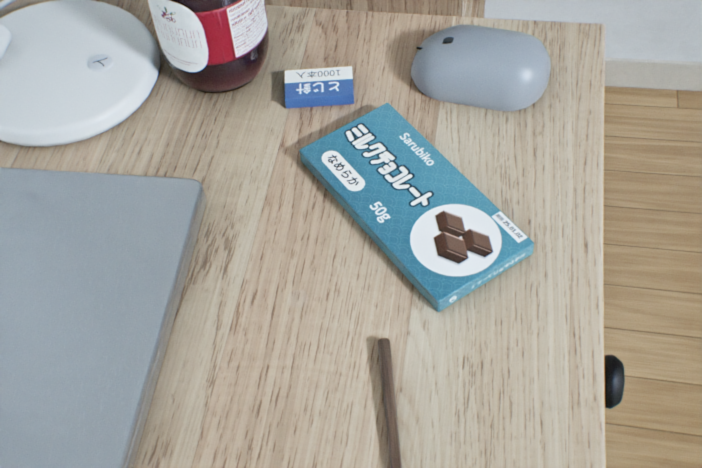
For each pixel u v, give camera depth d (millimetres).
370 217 650
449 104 727
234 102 740
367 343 605
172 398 590
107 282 622
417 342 604
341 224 663
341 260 645
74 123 712
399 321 614
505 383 584
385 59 760
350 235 657
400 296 625
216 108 737
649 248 1526
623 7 1620
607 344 1427
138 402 569
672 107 1704
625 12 1627
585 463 552
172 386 595
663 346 1421
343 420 575
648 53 1685
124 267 628
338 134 698
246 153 708
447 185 664
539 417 570
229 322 620
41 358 591
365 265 642
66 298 616
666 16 1622
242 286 637
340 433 570
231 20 687
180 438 574
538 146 697
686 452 1324
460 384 585
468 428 568
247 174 695
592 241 644
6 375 585
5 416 569
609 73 1719
